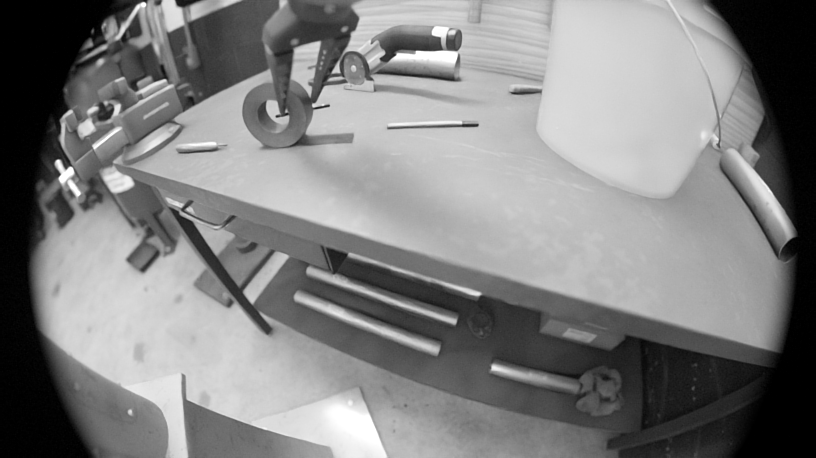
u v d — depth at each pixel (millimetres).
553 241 232
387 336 877
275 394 918
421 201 266
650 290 193
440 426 866
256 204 266
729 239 240
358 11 639
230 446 288
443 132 372
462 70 648
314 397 924
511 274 208
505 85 566
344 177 294
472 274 219
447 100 468
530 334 912
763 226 255
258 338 1072
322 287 1044
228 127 420
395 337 870
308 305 952
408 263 240
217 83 1006
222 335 1065
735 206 299
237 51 858
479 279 221
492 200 269
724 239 239
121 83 269
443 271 230
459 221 248
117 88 266
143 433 154
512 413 887
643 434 582
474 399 772
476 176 297
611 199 279
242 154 343
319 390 944
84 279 1191
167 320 1083
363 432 837
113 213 1690
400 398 936
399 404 921
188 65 913
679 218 263
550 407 735
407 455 797
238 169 315
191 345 1014
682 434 472
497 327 935
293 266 1110
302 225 259
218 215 438
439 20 602
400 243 229
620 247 228
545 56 575
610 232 241
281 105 283
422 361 856
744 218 277
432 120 401
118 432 124
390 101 461
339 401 909
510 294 220
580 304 197
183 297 1183
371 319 907
